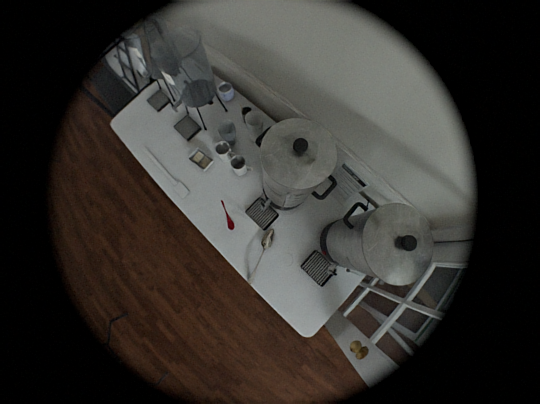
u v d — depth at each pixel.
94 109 2.111
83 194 1.868
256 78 0.976
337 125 0.820
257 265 0.929
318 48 0.589
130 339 1.547
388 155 0.719
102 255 1.723
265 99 1.097
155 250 1.720
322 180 0.549
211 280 1.650
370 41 0.446
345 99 0.678
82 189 1.881
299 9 0.511
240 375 1.467
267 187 0.734
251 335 1.542
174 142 1.123
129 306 1.615
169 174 1.071
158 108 1.165
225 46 0.953
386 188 0.846
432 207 0.716
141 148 1.125
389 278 0.483
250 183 1.052
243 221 1.009
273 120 1.221
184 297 1.625
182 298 1.623
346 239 0.628
